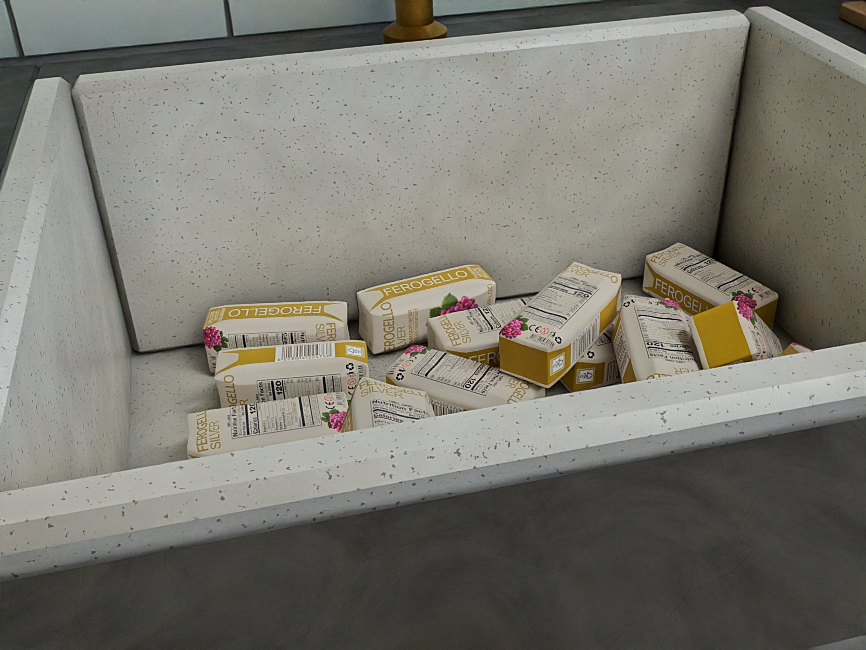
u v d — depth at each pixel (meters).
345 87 0.666
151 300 0.716
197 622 0.274
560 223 0.765
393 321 0.713
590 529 0.300
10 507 0.298
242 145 0.670
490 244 0.760
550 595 0.278
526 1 0.777
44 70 0.689
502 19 0.764
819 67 0.646
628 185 0.761
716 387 0.339
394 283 0.732
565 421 0.325
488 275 0.749
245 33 0.738
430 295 0.722
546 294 0.650
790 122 0.688
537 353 0.613
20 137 0.552
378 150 0.696
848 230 0.642
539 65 0.691
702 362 0.593
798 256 0.704
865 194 0.619
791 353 0.578
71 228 0.553
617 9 0.778
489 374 0.642
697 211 0.790
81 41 0.713
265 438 0.598
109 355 0.622
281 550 0.296
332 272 0.740
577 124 0.723
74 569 0.292
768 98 0.711
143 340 0.732
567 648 0.263
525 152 0.725
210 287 0.722
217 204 0.688
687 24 0.706
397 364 0.659
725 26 0.710
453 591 0.281
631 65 0.708
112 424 0.591
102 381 0.578
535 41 0.684
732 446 0.330
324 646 0.266
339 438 0.321
